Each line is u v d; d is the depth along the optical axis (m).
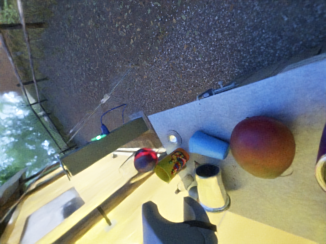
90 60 2.330
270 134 0.260
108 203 1.218
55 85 4.650
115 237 1.104
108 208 1.204
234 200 0.520
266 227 0.735
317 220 0.356
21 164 9.820
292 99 0.277
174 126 0.544
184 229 0.179
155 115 0.590
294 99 0.275
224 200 0.467
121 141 1.870
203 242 0.161
